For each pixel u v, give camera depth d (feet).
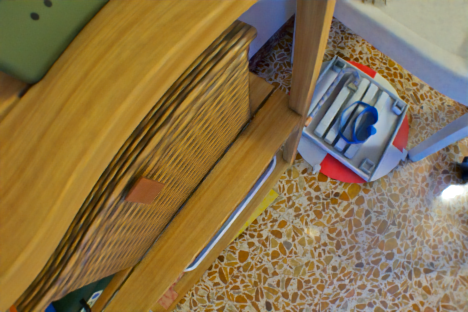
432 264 2.475
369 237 2.738
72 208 0.282
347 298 2.562
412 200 2.760
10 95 0.325
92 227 0.678
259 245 2.912
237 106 1.141
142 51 0.292
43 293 0.632
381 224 2.755
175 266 1.307
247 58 0.910
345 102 3.185
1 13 0.231
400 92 3.181
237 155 1.436
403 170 2.887
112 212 0.744
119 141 0.302
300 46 0.889
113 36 0.313
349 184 2.957
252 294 2.750
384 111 3.075
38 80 0.308
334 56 3.300
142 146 0.721
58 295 0.686
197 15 0.296
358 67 3.337
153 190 0.808
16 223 0.253
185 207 1.394
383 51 0.967
